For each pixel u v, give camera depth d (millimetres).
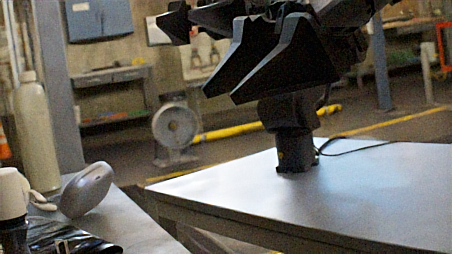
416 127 5337
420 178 760
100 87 8231
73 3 7824
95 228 772
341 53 448
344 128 5910
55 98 1853
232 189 869
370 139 2573
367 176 819
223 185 901
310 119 899
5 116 7738
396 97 7432
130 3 8419
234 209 765
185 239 3263
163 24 740
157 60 8545
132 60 8052
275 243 706
